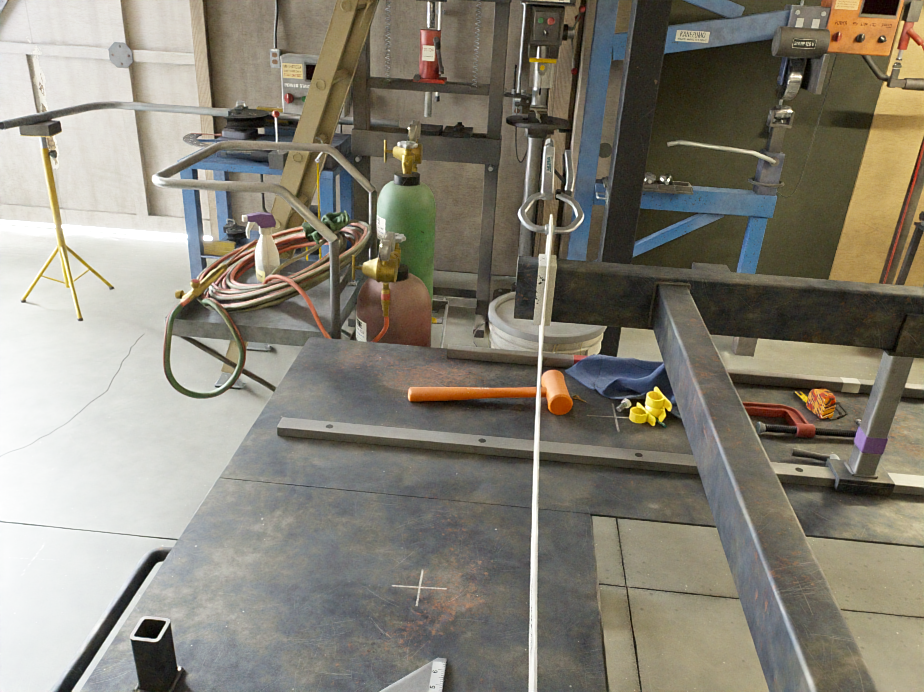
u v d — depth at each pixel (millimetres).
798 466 1459
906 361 1316
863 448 1395
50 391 3493
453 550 1227
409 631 1071
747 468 802
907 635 2419
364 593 1133
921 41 3935
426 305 2133
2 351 3817
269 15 4570
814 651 583
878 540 1302
